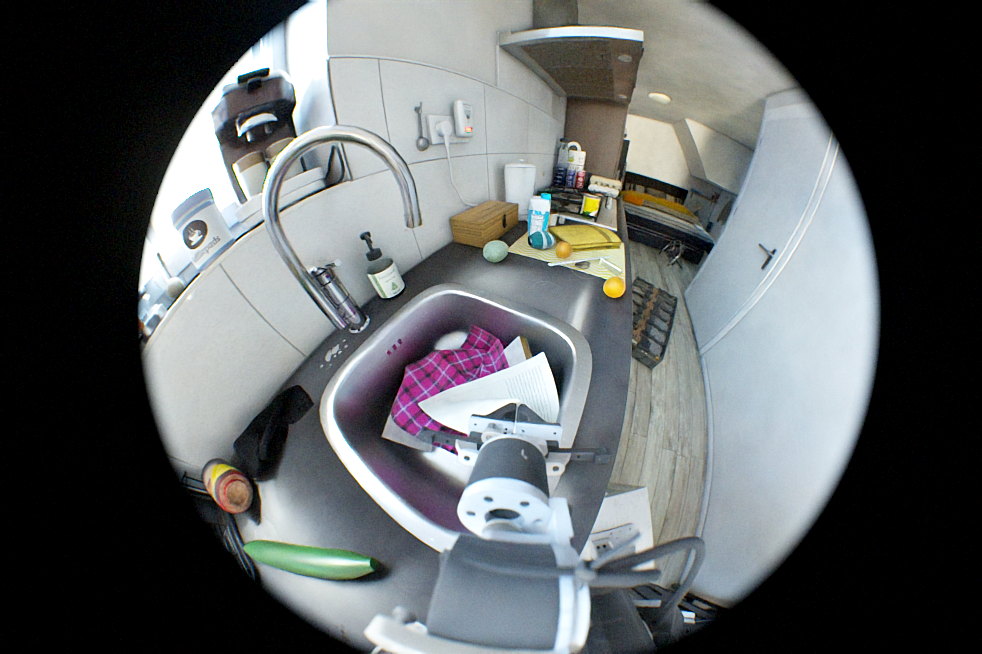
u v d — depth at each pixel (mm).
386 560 87
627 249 579
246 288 141
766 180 478
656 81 884
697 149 1737
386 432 295
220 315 100
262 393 180
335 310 258
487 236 544
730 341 904
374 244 364
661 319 1362
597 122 975
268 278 177
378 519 125
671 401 1001
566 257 494
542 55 354
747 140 898
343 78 114
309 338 278
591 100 865
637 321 1336
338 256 296
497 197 745
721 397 816
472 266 488
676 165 2633
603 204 997
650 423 925
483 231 516
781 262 474
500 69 377
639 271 2114
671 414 939
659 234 2408
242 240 115
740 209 855
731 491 361
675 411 947
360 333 328
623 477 732
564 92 744
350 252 318
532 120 710
